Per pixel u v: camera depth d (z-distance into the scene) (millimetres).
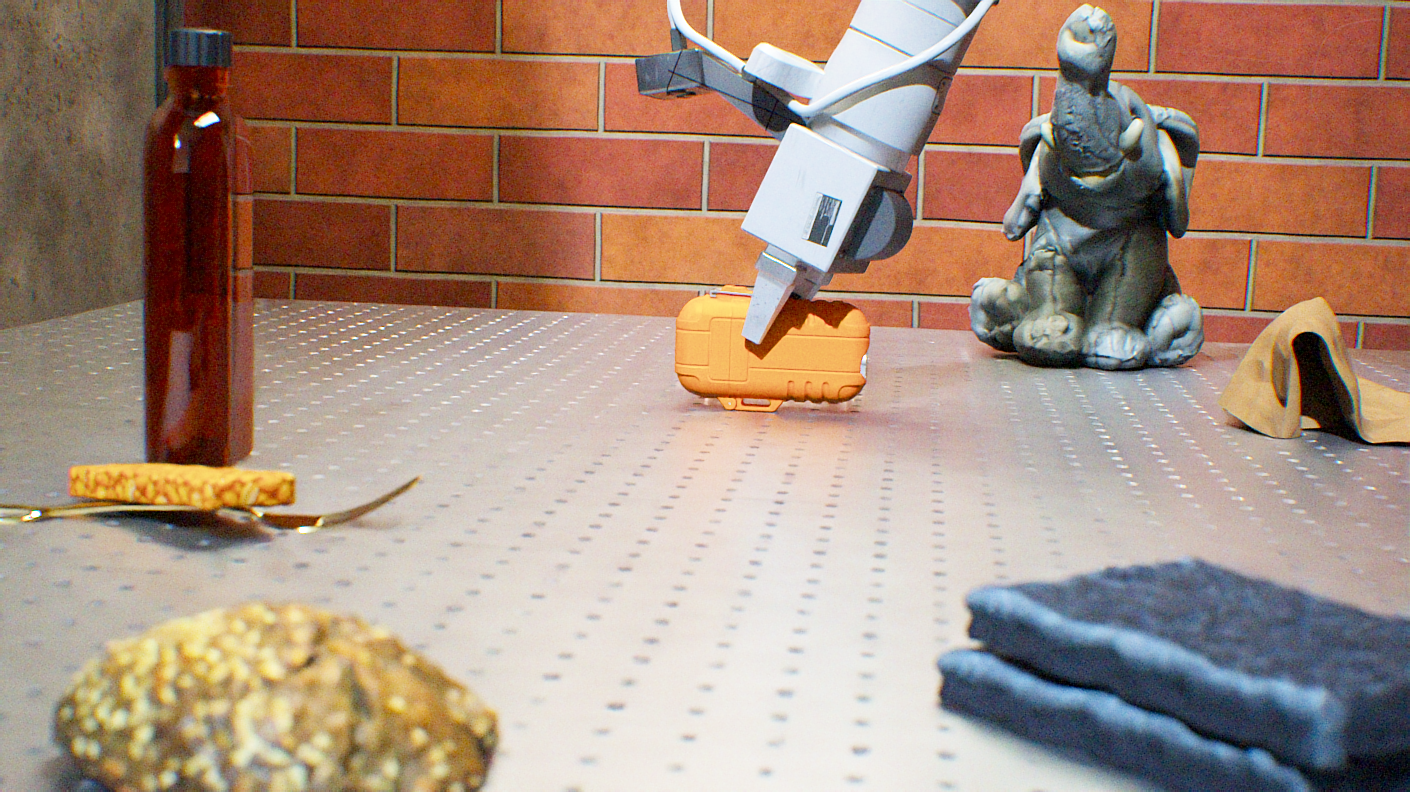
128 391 1174
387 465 960
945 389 1308
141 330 1487
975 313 1507
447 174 1938
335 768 470
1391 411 1242
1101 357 1433
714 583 739
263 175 1965
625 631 666
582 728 559
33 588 696
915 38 1103
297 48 1941
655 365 1386
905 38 1104
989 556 802
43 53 1503
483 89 1921
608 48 1897
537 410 1154
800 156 1117
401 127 1938
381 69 1932
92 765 487
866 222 1129
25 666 601
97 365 1284
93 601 681
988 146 1859
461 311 1708
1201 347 1622
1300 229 1829
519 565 758
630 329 1610
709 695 595
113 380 1218
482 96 1922
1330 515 914
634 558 777
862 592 733
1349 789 508
